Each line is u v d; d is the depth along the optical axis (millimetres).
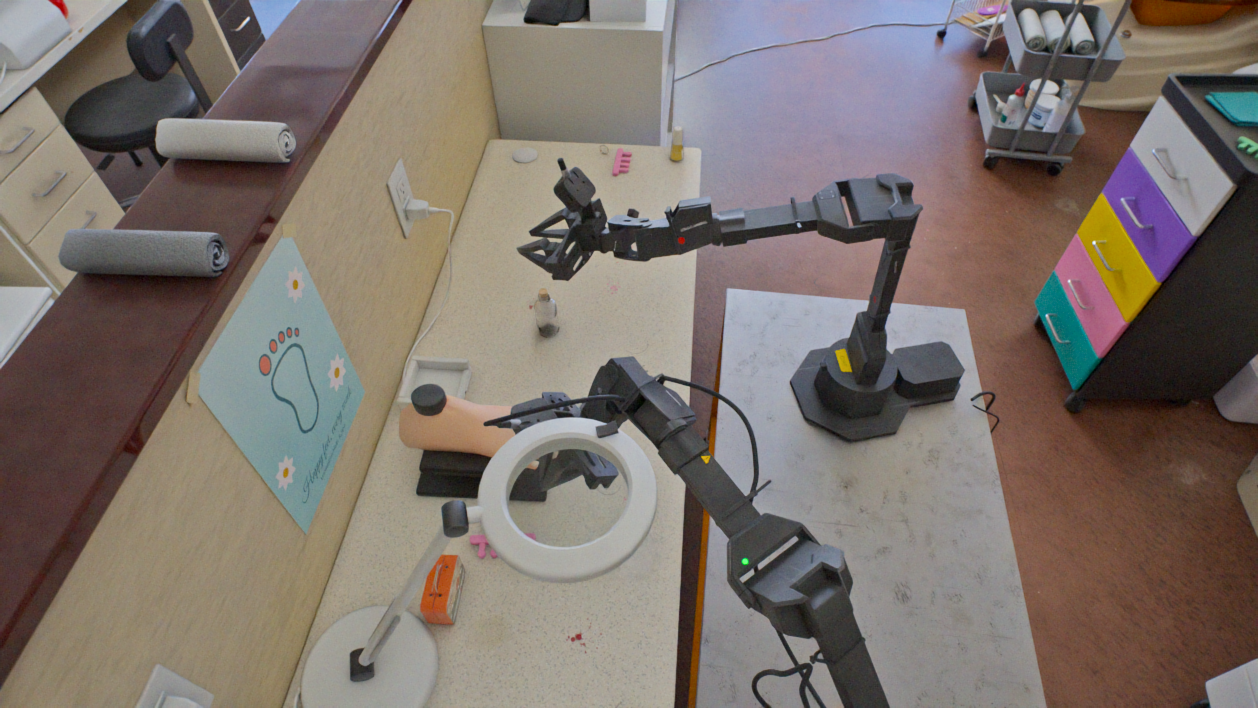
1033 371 2106
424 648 931
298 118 891
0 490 568
